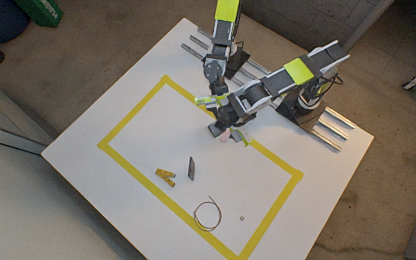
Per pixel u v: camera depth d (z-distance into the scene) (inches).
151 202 36.89
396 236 59.66
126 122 41.74
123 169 38.78
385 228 60.34
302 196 37.01
